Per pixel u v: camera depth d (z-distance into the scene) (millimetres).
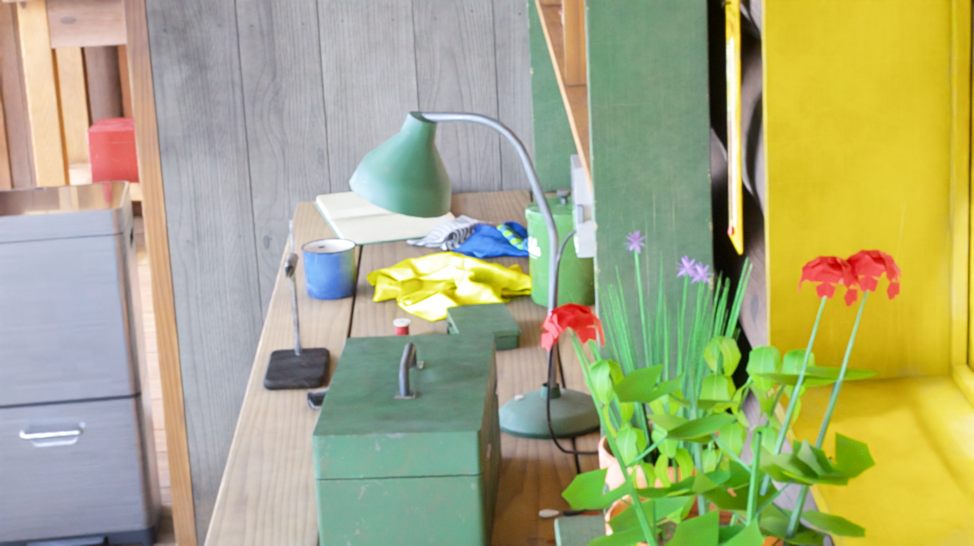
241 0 4037
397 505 2354
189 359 4233
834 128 1848
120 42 6516
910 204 1869
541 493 2585
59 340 4335
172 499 4315
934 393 1866
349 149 4121
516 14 4055
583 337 1378
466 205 3999
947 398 1852
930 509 1615
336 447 2338
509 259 3617
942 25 1825
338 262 3417
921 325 1900
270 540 2487
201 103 4090
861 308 1443
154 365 5675
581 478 1427
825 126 1848
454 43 4068
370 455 2338
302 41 4061
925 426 1788
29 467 4401
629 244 2184
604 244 2183
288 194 4144
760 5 1911
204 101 4089
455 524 2356
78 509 4437
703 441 1416
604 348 2214
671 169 2163
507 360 3089
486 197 4051
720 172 2513
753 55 2189
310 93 4089
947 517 1599
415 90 4092
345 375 2532
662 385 1581
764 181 1968
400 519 2358
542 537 2454
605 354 2216
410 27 4058
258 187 4138
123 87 7173
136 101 4087
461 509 2351
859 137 1851
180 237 4163
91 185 4493
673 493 1467
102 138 6776
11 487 4409
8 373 4342
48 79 6541
